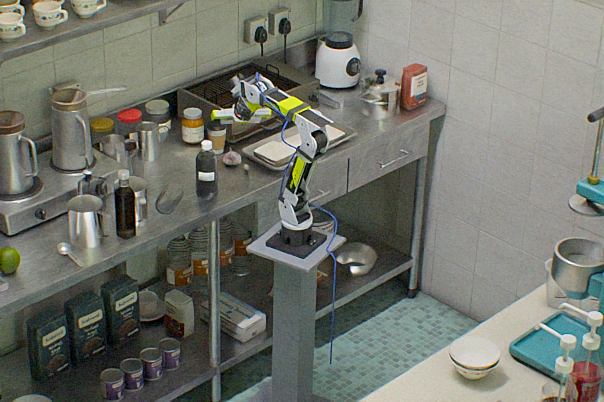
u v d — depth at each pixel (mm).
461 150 4910
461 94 4815
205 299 4888
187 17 4626
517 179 4760
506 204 4839
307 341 4350
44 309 4657
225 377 4812
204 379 4515
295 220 4100
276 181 4344
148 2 4143
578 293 3308
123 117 4435
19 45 3834
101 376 4348
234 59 4875
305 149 3953
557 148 4580
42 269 3853
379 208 5341
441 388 3343
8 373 4470
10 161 4001
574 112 4474
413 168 5123
